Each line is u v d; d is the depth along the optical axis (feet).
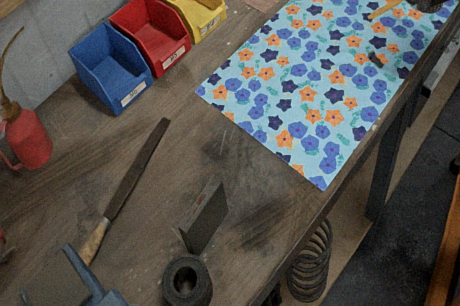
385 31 2.723
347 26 2.804
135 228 2.159
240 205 2.143
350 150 2.226
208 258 2.003
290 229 2.023
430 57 2.588
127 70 2.877
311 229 2.066
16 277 2.090
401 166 4.859
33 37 2.622
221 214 2.066
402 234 5.037
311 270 3.587
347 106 2.400
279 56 2.728
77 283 1.553
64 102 2.819
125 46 2.777
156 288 1.953
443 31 2.665
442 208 5.134
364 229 4.488
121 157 2.450
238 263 1.965
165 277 1.845
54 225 2.245
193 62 2.832
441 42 2.683
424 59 2.540
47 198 2.361
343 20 2.847
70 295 1.528
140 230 2.148
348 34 2.756
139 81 2.628
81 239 2.169
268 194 2.155
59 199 2.344
